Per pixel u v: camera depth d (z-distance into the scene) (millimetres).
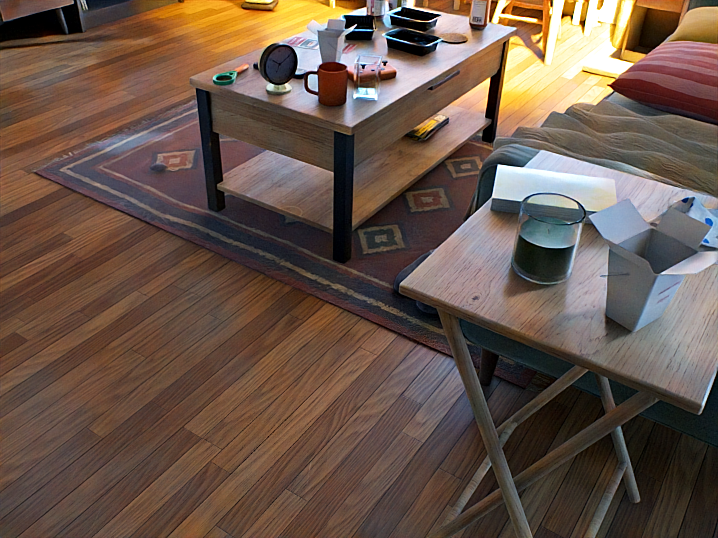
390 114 2017
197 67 3364
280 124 1969
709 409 1321
